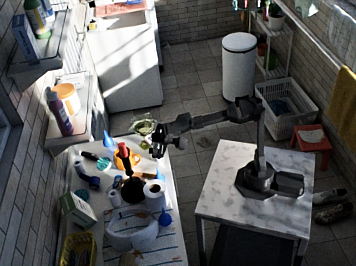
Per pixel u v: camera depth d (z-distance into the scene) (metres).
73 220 1.389
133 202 1.534
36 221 1.213
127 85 3.216
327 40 2.500
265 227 1.390
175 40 4.316
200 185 2.671
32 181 1.239
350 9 2.179
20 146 1.188
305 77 2.965
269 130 3.000
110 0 3.275
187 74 3.823
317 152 2.797
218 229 2.375
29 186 1.205
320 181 2.585
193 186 2.670
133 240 1.317
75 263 1.336
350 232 2.262
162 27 4.176
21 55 1.259
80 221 1.411
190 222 2.438
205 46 4.238
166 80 3.778
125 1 3.235
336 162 2.679
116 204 1.518
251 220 1.420
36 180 1.277
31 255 1.126
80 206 1.405
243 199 1.499
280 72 3.291
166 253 1.345
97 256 1.368
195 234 2.365
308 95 2.967
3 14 1.238
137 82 3.209
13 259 1.003
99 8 3.198
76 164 1.648
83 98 1.635
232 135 3.042
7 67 1.193
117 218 1.474
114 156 1.641
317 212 2.395
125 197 1.543
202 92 3.551
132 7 3.124
